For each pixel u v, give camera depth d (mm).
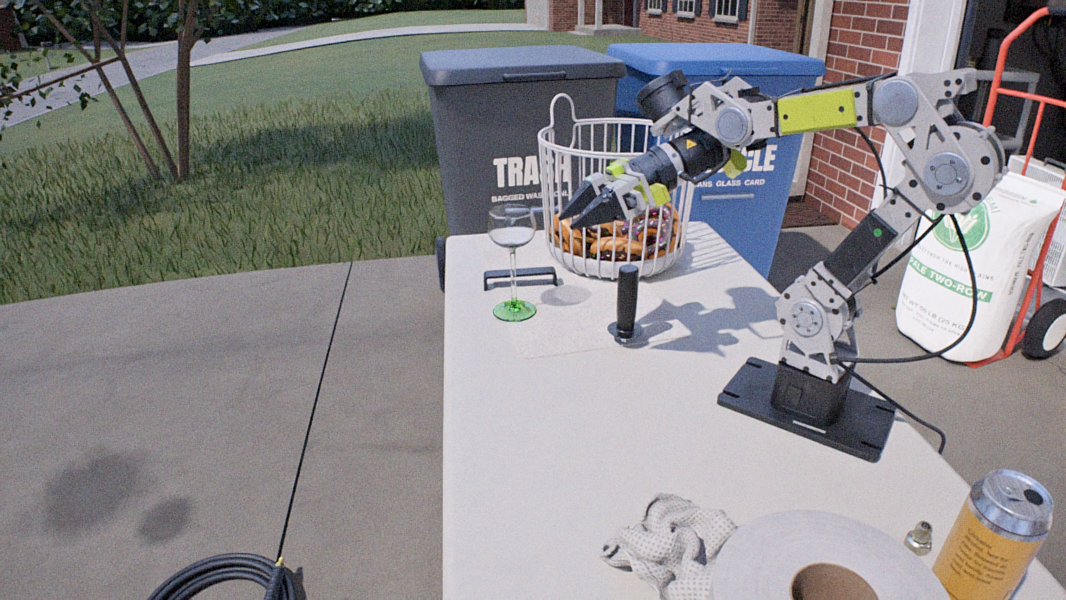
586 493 666
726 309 1030
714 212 2198
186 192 4426
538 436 754
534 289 1108
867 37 2983
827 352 697
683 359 898
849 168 3275
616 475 689
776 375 760
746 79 1957
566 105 1916
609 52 2415
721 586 298
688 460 707
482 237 1347
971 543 442
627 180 715
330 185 4394
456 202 2024
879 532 321
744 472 685
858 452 692
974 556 441
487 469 703
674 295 1081
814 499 642
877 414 750
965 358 2082
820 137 3513
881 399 777
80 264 3329
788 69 1932
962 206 545
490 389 844
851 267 644
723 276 1145
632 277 876
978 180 527
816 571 308
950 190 540
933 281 2122
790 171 2149
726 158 713
